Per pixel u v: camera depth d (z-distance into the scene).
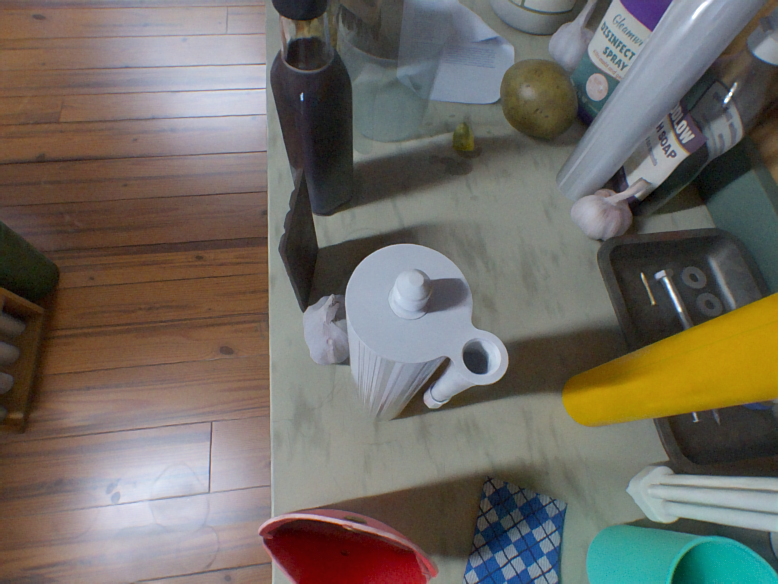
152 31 1.765
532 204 0.445
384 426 0.351
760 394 0.200
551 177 0.460
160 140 1.555
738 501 0.236
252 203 1.475
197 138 1.568
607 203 0.403
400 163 0.455
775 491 0.227
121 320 1.289
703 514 0.268
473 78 0.509
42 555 1.051
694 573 0.294
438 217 0.432
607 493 0.341
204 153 1.544
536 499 0.332
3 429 1.084
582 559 0.322
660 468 0.316
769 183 0.397
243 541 1.087
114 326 1.281
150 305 1.313
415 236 0.422
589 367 0.381
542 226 0.435
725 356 0.204
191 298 1.329
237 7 1.851
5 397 1.168
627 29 0.396
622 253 0.409
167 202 1.457
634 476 0.347
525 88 0.428
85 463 1.134
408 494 0.332
